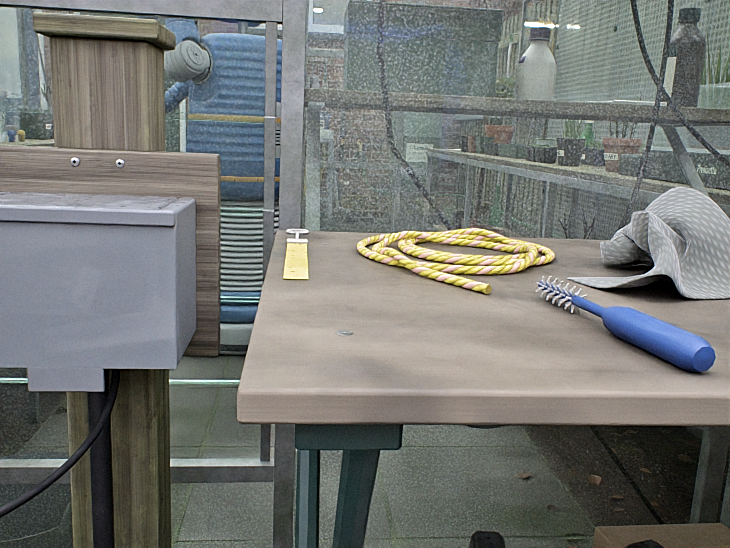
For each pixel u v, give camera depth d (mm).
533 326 433
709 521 1007
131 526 725
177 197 640
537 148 2293
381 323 424
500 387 325
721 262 560
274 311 441
